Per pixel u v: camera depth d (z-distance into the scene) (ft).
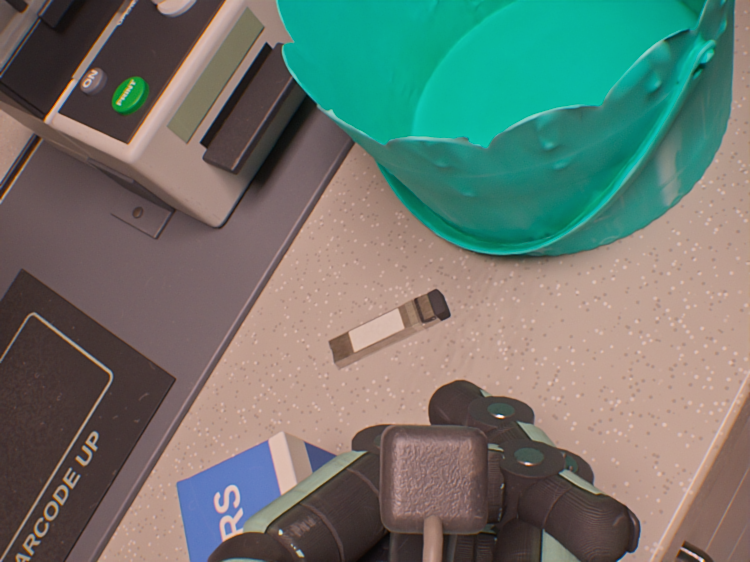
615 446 1.105
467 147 0.931
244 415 1.394
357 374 1.328
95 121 1.404
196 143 1.426
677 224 1.189
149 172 1.376
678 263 1.166
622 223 1.171
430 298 1.291
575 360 1.178
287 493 0.724
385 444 0.445
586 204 1.089
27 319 1.704
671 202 1.185
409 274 1.360
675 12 1.318
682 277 1.155
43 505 1.482
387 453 0.442
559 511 0.721
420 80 1.480
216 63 1.392
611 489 1.085
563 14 1.416
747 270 1.118
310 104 1.590
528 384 1.195
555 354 1.195
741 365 1.073
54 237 1.781
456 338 1.276
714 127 1.128
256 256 1.496
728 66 1.069
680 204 1.199
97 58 1.480
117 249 1.672
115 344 1.559
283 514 0.682
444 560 0.484
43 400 1.588
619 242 1.219
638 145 0.992
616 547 0.698
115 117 1.383
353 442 0.798
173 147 1.391
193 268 1.555
